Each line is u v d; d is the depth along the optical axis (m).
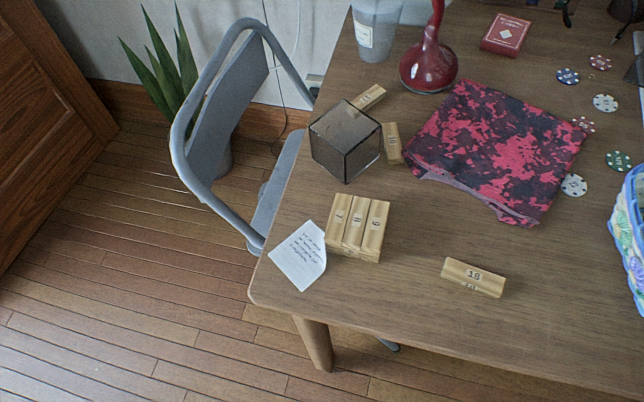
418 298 0.544
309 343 0.902
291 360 1.228
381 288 0.555
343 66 0.773
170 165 1.629
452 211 0.604
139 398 1.206
